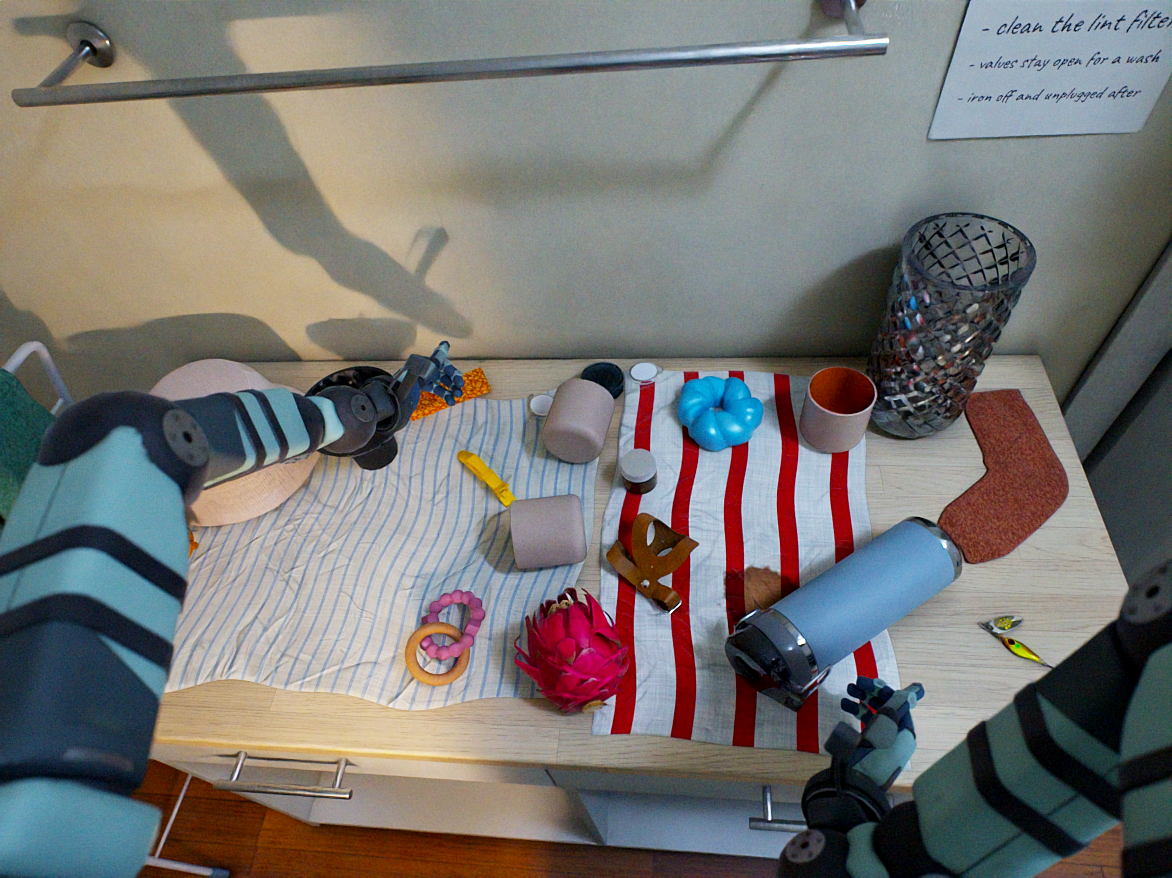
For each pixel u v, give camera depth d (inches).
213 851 58.68
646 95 28.59
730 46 22.81
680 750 27.94
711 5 25.77
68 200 35.12
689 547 31.29
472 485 36.39
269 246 36.41
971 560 31.24
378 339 41.28
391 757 29.62
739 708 28.61
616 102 28.92
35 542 14.39
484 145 30.91
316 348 42.34
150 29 28.10
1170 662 13.55
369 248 35.97
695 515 34.07
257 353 43.14
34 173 34.00
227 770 46.99
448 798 57.07
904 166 30.13
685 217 33.01
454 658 31.03
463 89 28.99
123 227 36.20
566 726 28.91
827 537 32.70
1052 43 25.75
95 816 11.79
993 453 34.31
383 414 30.33
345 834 58.45
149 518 15.90
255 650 32.17
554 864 55.70
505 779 34.22
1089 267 33.40
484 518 35.14
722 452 36.07
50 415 39.93
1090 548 31.17
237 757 33.75
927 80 27.25
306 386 41.82
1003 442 34.60
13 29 28.55
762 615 28.18
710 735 28.10
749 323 37.95
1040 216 31.49
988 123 28.25
